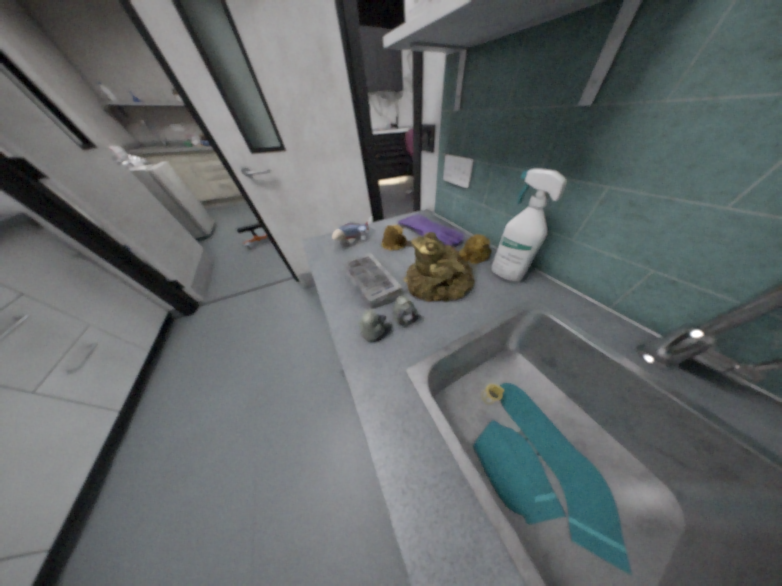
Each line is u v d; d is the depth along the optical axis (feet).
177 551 2.583
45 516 2.493
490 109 1.741
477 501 0.801
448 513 0.780
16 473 2.431
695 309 1.161
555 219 1.606
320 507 2.801
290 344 4.788
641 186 1.163
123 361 3.865
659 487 1.218
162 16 2.783
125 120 9.925
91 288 3.885
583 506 1.165
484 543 0.726
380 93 13.912
